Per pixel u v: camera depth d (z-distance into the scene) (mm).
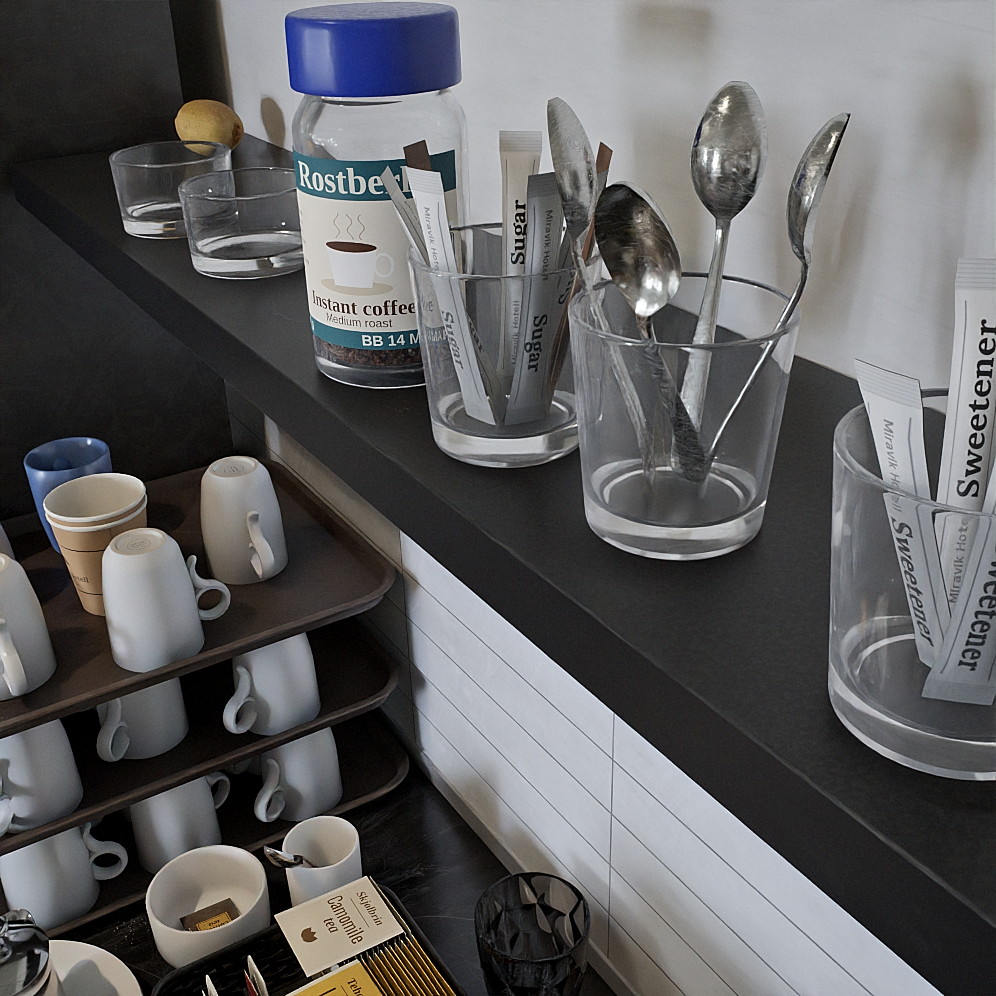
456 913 963
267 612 982
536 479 449
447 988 809
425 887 988
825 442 472
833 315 531
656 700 349
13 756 876
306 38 470
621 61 607
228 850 954
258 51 1006
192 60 1151
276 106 1006
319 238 507
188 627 916
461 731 1013
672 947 800
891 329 505
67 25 984
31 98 991
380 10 484
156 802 968
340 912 862
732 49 539
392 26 462
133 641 899
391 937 841
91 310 1087
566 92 654
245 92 1057
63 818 900
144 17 1014
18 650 876
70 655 934
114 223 804
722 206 398
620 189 322
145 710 959
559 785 880
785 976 693
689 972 789
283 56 965
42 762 888
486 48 710
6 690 882
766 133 388
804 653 346
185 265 712
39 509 1036
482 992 894
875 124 483
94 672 913
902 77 466
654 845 783
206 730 1009
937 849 276
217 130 968
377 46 463
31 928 828
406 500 467
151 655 904
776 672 338
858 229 505
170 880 943
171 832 979
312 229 509
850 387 520
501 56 698
